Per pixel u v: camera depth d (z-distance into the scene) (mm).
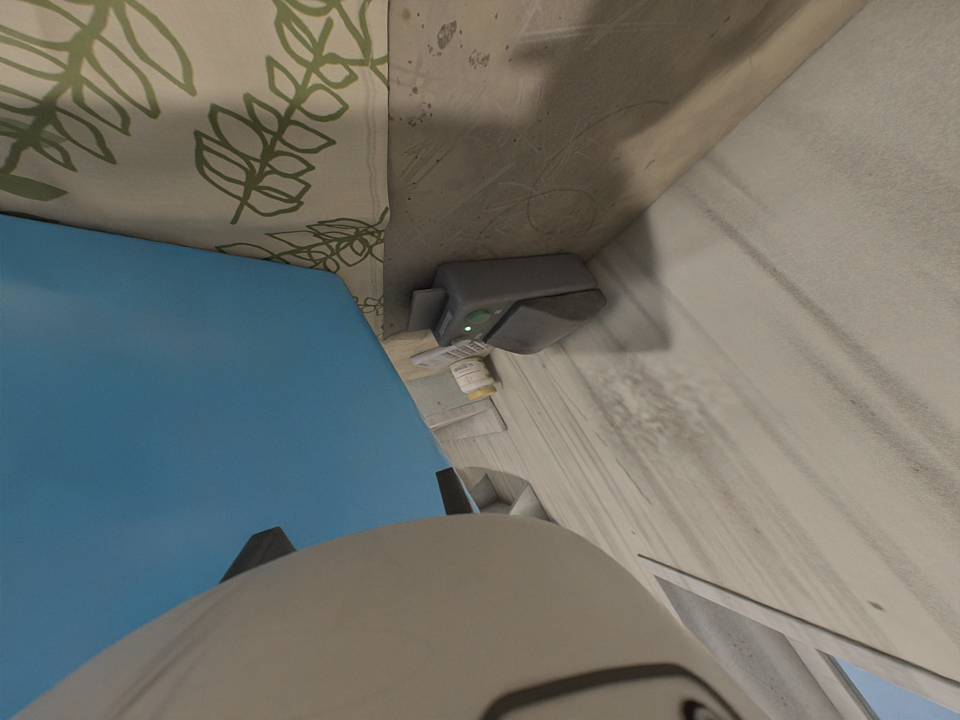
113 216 131
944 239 157
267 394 133
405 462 153
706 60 154
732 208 229
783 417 245
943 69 143
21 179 113
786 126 191
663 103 172
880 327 186
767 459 266
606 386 408
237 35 95
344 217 169
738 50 155
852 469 219
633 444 400
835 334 203
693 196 248
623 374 375
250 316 153
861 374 199
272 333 154
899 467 198
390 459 149
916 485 195
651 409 356
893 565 217
